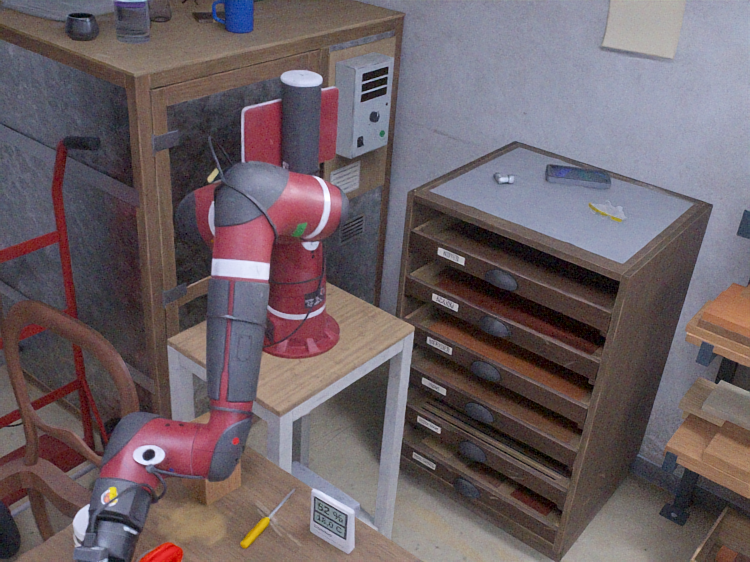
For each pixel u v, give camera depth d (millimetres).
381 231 3071
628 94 2366
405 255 2326
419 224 2315
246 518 1531
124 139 2083
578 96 2463
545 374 2314
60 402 2872
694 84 2243
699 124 2273
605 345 2024
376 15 2641
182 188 2213
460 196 2235
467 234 2380
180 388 1925
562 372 2330
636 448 2712
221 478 1271
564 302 2055
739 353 2002
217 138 2248
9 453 2669
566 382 2290
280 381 1782
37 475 1981
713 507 2668
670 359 2585
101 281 2407
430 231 2350
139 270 2258
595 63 2394
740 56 2146
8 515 2238
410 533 2514
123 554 1182
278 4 2670
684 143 2317
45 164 2367
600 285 2180
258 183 1262
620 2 2286
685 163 2335
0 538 2226
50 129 2283
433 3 2656
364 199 2913
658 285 2156
